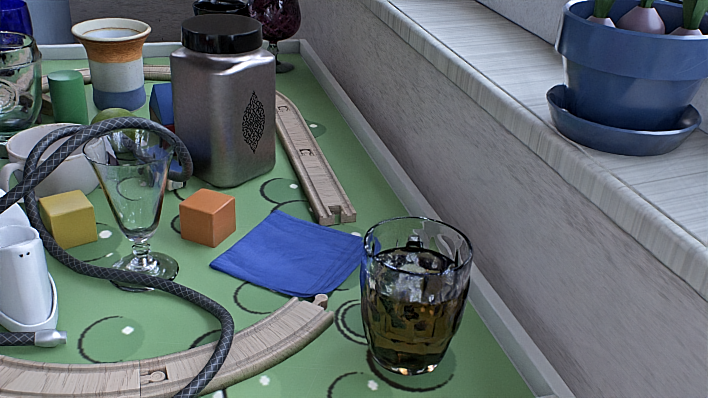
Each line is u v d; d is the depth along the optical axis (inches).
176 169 30.51
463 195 29.02
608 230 19.87
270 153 32.36
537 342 24.25
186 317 23.47
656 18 21.24
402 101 35.03
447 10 34.52
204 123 29.99
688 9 19.13
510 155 24.91
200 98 29.57
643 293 18.68
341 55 45.17
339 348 22.52
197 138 30.69
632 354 19.36
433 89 31.10
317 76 44.72
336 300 24.71
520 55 28.59
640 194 18.44
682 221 17.23
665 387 18.21
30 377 20.13
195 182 31.78
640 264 18.69
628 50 18.75
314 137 36.81
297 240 27.67
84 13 79.18
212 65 28.87
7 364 20.70
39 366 20.56
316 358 22.06
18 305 21.65
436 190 31.77
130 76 37.37
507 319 22.92
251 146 31.19
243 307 24.09
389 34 36.03
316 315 23.25
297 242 27.54
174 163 31.00
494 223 26.55
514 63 27.62
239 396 20.49
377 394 20.85
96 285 24.75
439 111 30.66
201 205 26.89
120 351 21.89
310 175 31.99
